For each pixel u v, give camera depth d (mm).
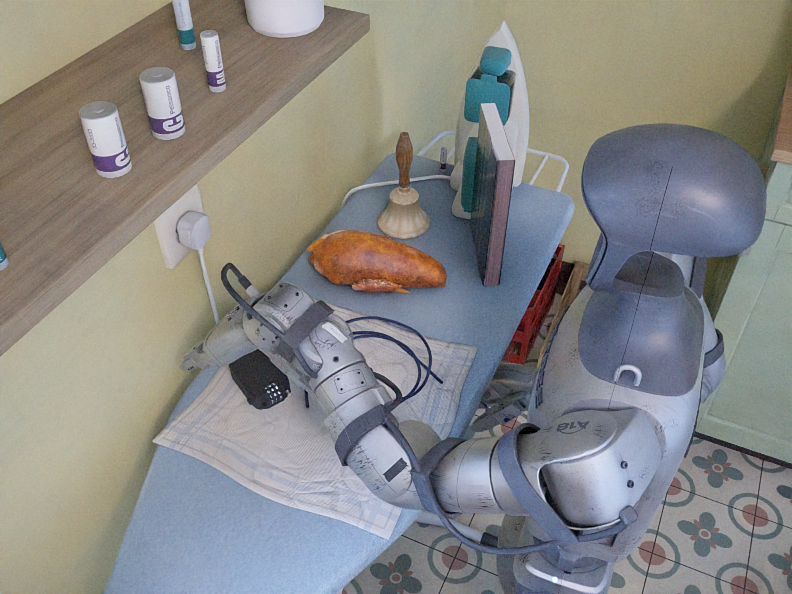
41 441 828
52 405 827
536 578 927
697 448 1987
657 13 1767
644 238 581
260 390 941
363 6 1214
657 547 1786
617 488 613
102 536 985
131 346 924
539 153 1409
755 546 1789
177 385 1043
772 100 1779
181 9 701
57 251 514
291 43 738
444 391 974
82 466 905
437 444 719
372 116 1371
